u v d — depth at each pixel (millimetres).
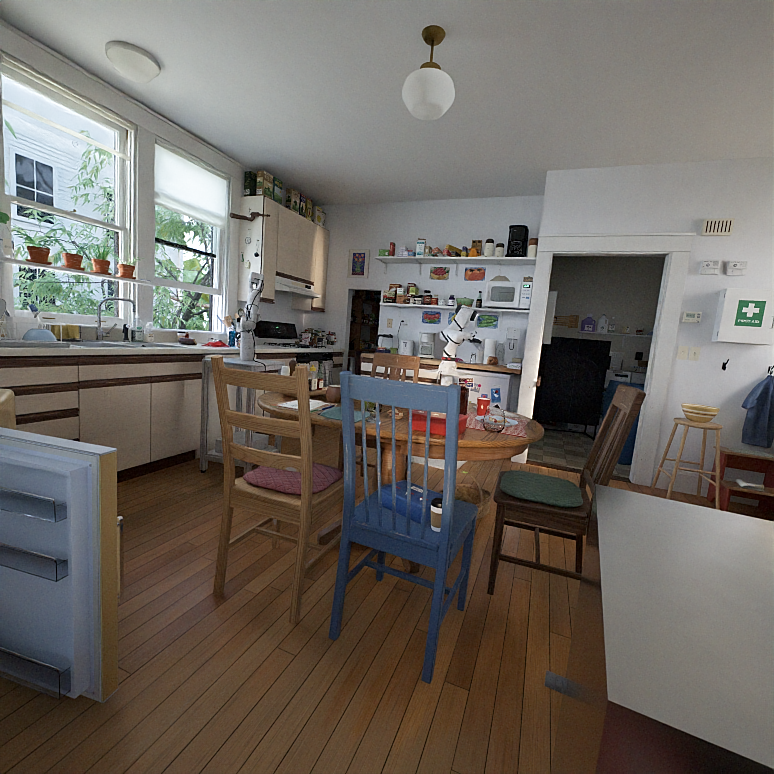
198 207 3677
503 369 3938
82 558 1065
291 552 2019
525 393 3848
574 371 5078
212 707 1172
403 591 1784
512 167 3618
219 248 3999
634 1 1820
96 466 1037
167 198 3380
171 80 2726
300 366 1384
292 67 2485
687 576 519
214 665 1316
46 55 2468
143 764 1007
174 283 3576
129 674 1256
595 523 706
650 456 3505
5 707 1119
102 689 1123
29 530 1127
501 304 4119
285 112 3013
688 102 2499
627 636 398
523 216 4296
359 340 6435
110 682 1145
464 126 2999
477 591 1828
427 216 4681
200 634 1441
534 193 4182
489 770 1062
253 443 3030
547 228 3669
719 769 293
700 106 2528
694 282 3295
